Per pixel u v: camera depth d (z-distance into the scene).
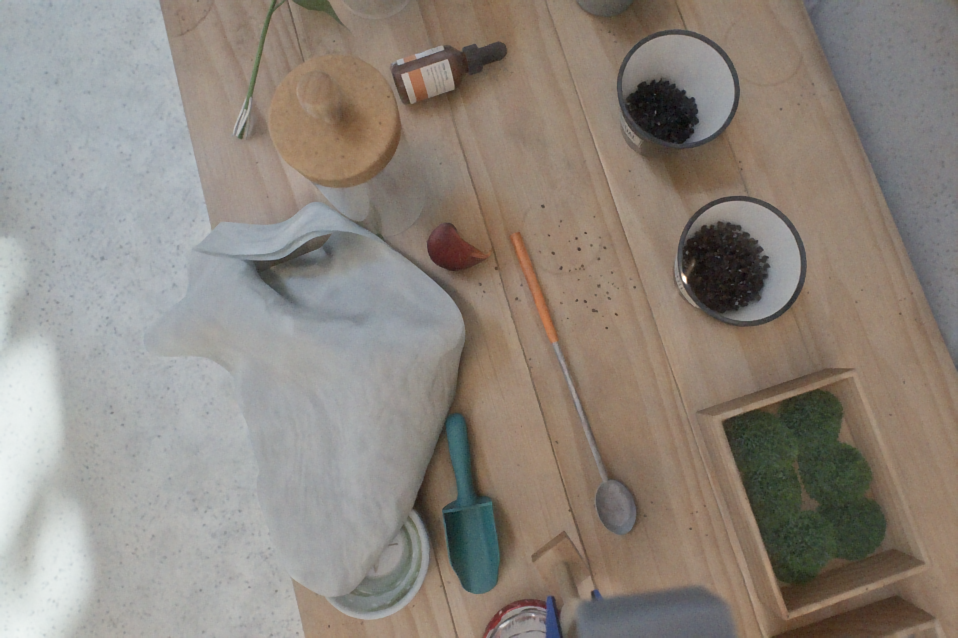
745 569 0.374
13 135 1.387
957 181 0.363
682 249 0.348
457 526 0.373
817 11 0.439
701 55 0.380
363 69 0.284
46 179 1.371
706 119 0.394
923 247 0.405
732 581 0.373
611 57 0.429
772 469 0.360
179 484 1.265
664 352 0.396
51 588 1.231
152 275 1.336
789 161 0.417
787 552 0.354
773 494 0.365
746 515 0.349
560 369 0.394
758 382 0.393
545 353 0.395
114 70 1.414
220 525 1.253
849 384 0.368
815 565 0.347
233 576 1.237
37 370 1.302
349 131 0.279
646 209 0.411
